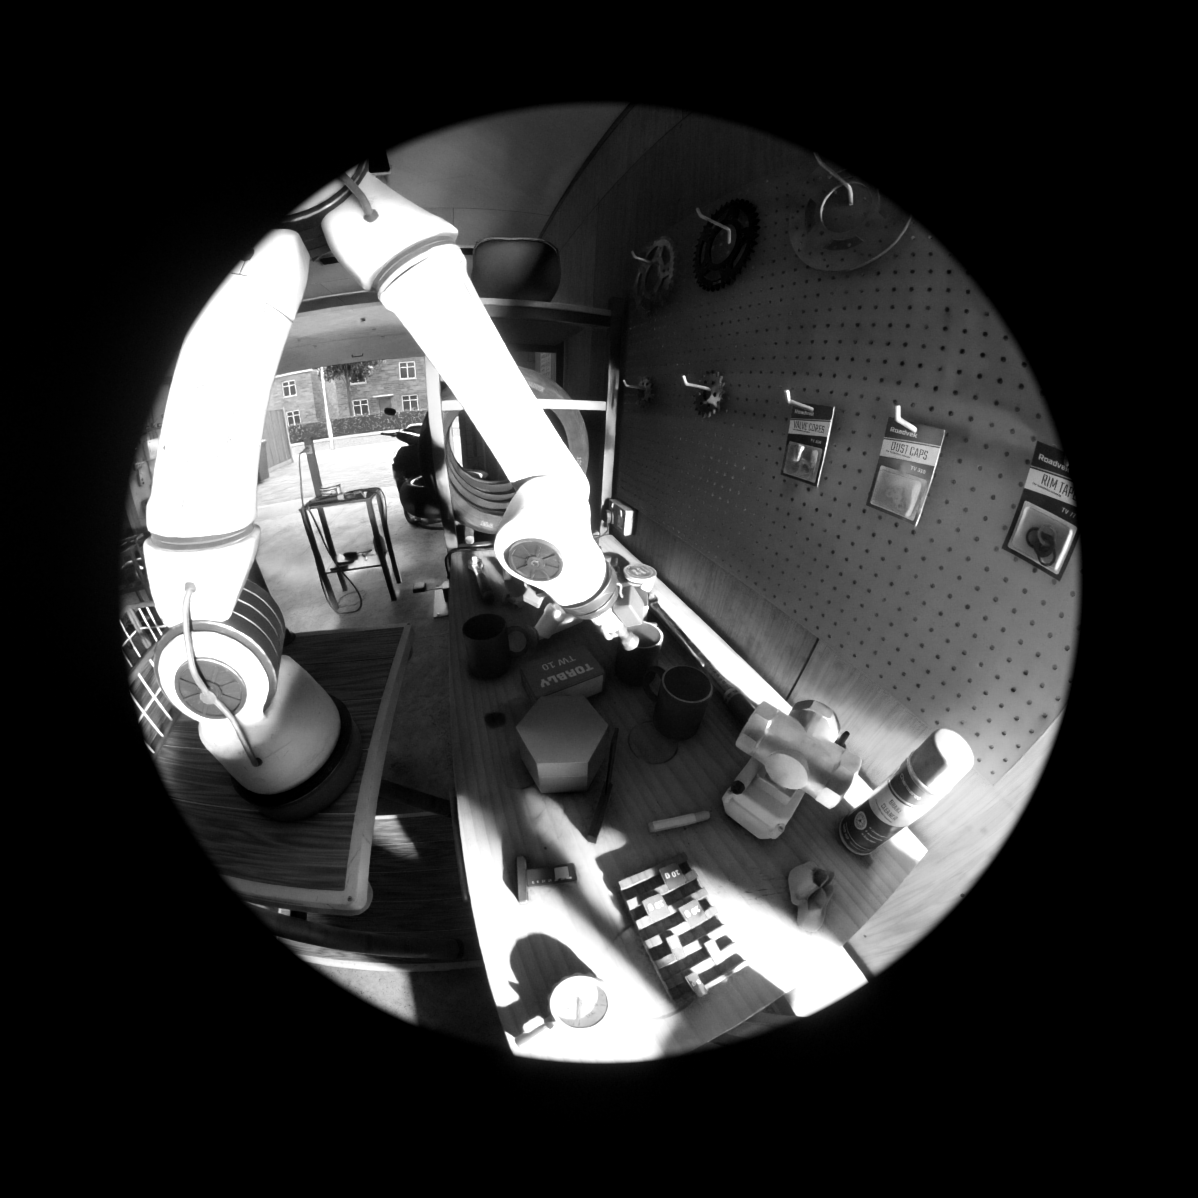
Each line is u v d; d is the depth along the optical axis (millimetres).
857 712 447
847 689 464
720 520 686
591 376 1255
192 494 149
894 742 384
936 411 274
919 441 294
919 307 245
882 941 324
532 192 1164
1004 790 219
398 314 203
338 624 1997
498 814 386
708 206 479
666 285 652
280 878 193
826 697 504
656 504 922
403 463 3411
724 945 246
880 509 363
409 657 581
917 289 237
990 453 227
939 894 261
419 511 1770
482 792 410
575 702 464
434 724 1435
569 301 1355
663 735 510
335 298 2221
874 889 272
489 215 1366
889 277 262
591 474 1417
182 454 135
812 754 308
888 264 254
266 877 187
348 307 2239
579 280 1206
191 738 282
